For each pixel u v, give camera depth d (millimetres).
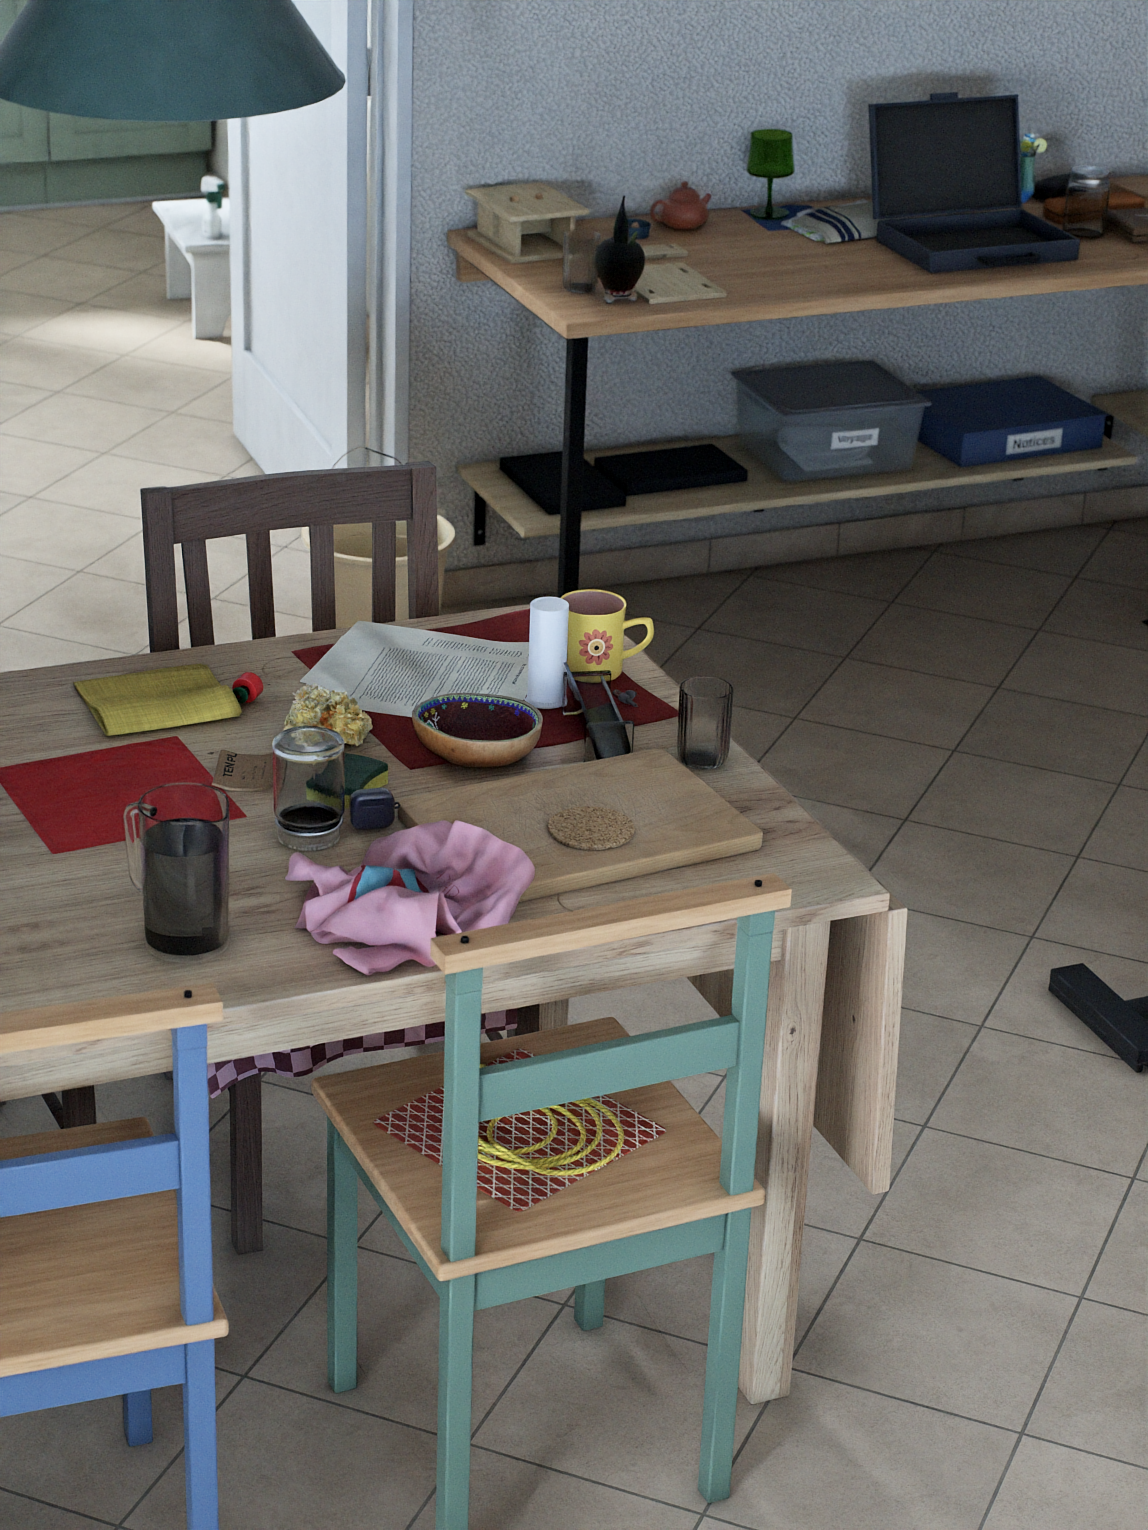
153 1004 2878
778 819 3482
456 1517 3337
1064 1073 4399
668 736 3674
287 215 6086
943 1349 3788
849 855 3407
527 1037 3587
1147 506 6470
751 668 5675
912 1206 4074
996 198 5663
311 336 6031
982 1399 3700
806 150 5768
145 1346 3041
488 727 3638
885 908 3336
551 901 3282
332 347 5839
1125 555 6271
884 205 5575
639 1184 3314
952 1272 3939
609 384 5826
